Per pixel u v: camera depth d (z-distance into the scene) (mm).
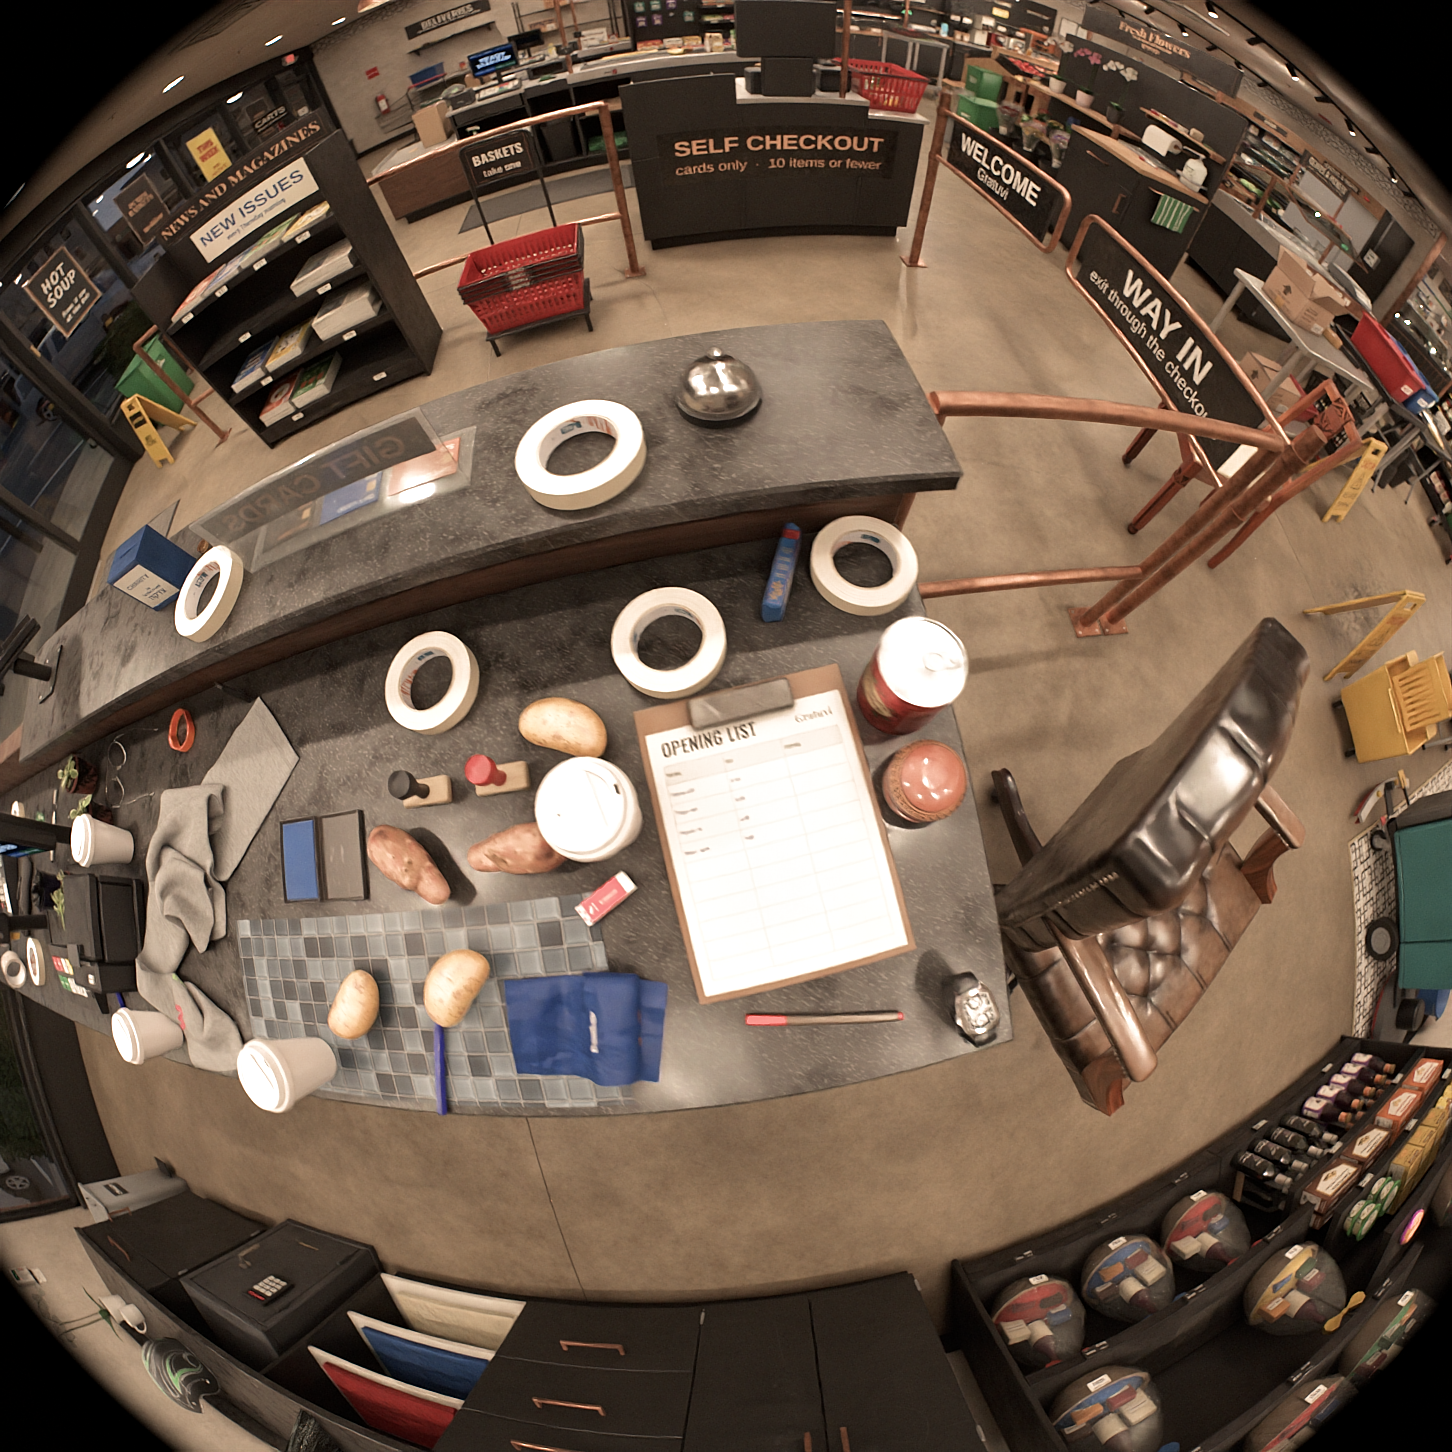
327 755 616
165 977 520
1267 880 785
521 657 633
